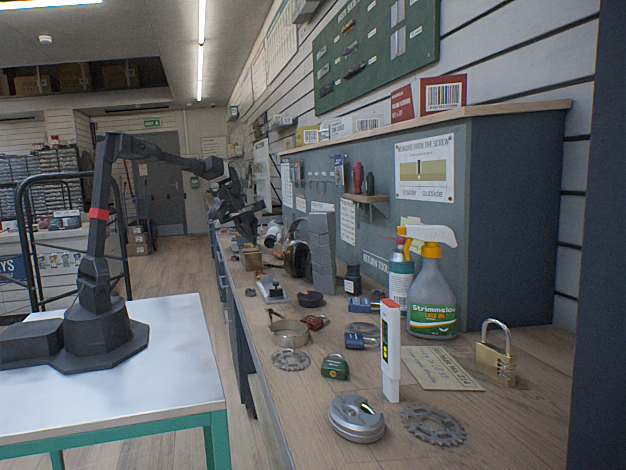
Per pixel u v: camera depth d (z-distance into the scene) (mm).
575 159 602
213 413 502
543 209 632
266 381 566
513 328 662
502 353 506
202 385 540
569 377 512
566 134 613
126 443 1545
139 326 752
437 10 885
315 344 664
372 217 961
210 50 3371
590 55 566
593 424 268
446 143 653
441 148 667
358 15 1268
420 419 449
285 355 627
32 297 1411
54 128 5437
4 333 671
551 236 640
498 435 419
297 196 1668
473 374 537
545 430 421
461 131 615
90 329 636
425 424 446
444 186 668
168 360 621
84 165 5583
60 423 481
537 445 401
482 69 776
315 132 1587
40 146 6232
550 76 632
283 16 2247
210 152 6433
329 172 1243
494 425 435
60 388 563
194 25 2768
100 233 673
